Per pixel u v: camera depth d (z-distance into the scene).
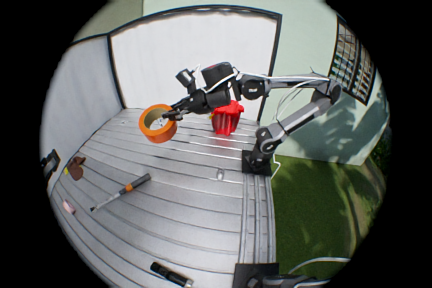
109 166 0.456
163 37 0.519
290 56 0.870
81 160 0.415
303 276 0.089
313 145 1.483
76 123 0.452
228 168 0.497
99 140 0.565
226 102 0.294
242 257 0.242
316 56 0.783
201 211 0.359
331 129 1.251
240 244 0.279
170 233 0.296
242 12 0.396
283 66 0.953
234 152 0.566
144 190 0.391
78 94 0.423
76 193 0.298
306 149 1.553
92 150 0.499
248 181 0.430
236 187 0.432
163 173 0.455
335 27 0.466
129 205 0.348
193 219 0.337
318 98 0.294
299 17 0.580
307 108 0.322
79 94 0.430
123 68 0.649
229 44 0.524
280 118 1.329
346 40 1.222
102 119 0.680
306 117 0.319
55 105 0.255
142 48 0.555
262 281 0.137
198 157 0.531
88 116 0.548
